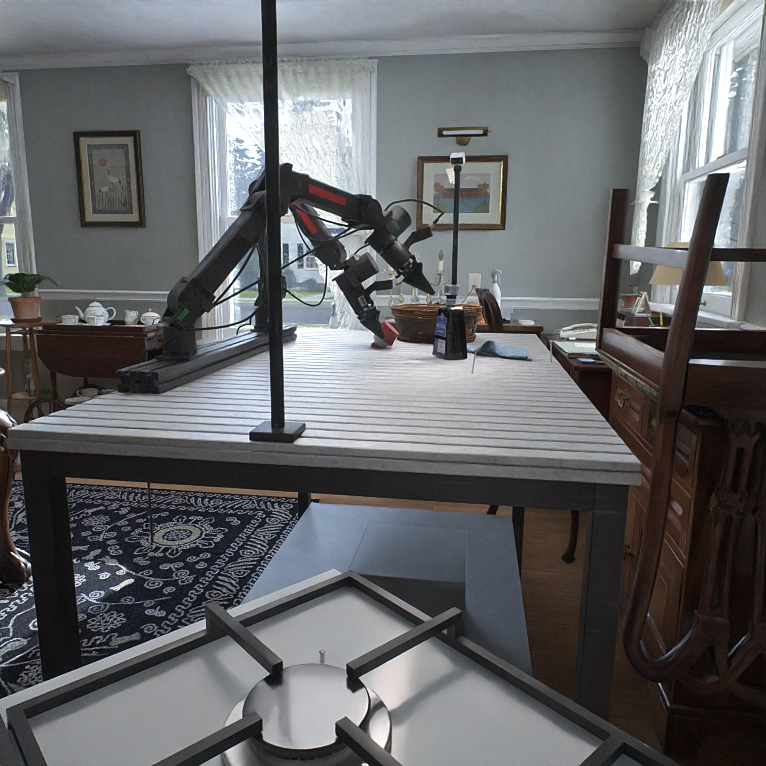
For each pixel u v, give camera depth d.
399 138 3.503
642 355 1.365
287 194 1.279
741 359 1.534
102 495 2.970
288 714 0.332
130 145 3.710
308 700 0.343
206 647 0.422
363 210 1.412
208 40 3.406
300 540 1.993
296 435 0.813
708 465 1.315
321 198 1.347
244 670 0.398
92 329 3.456
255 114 3.477
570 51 3.299
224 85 3.463
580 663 0.804
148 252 3.836
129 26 3.214
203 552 2.398
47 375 4.088
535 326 3.193
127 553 2.384
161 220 3.787
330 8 2.962
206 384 1.176
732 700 1.401
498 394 1.116
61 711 0.361
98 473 0.851
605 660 0.791
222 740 0.303
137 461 0.838
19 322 3.632
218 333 3.866
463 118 3.436
